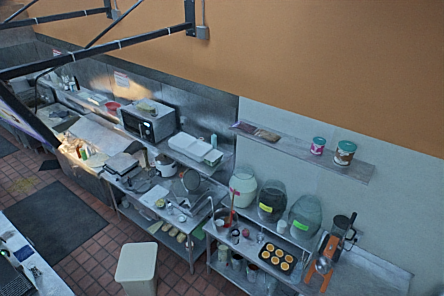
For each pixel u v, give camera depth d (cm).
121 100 379.2
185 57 269.0
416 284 234.4
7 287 222.6
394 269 238.7
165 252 355.5
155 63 299.9
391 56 167.0
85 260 345.2
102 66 367.0
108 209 413.2
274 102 232.3
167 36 270.1
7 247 250.1
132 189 313.5
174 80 294.5
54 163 499.4
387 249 235.0
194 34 247.7
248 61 228.5
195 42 252.6
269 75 223.0
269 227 265.6
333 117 207.4
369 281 234.0
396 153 192.6
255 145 269.0
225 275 305.6
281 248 260.4
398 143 188.5
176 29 231.6
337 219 233.9
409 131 180.8
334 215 251.7
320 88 202.8
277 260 246.0
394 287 230.8
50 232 377.6
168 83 302.8
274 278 303.4
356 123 199.2
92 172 356.4
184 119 309.4
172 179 338.5
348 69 185.0
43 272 238.7
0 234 269.9
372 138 197.6
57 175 474.1
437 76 158.3
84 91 417.1
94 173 353.6
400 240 223.4
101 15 316.7
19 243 261.9
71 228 383.4
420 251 217.4
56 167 490.3
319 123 216.8
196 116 300.7
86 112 466.5
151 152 383.2
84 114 475.3
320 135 221.3
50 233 376.3
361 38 171.9
